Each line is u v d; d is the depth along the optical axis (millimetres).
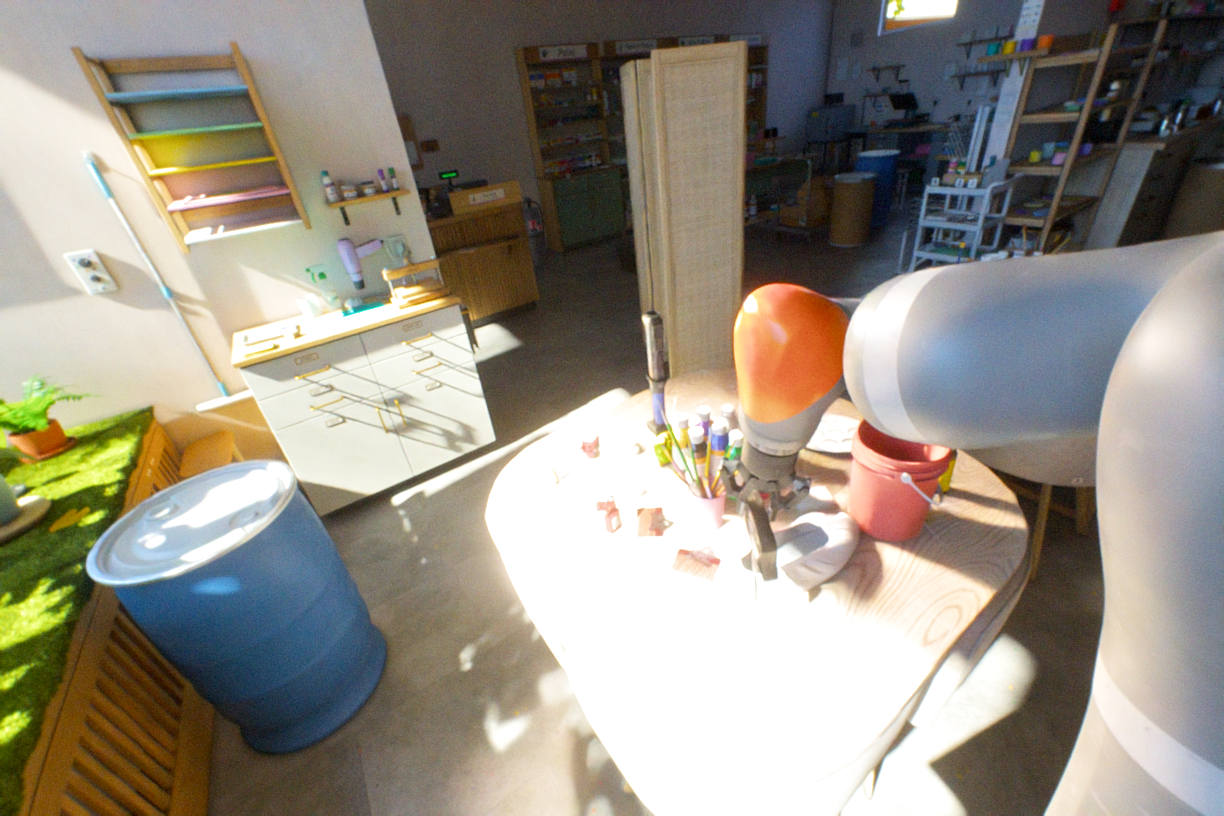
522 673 1682
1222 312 184
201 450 2221
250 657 1334
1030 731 1380
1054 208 3405
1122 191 3759
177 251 2062
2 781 884
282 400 2100
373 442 2387
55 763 1017
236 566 1248
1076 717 1398
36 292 1888
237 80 1980
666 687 816
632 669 848
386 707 1630
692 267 2580
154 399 2196
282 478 1475
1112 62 3958
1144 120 3978
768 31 7394
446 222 3929
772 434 602
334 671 1524
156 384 2181
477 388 2594
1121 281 289
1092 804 311
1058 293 304
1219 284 190
